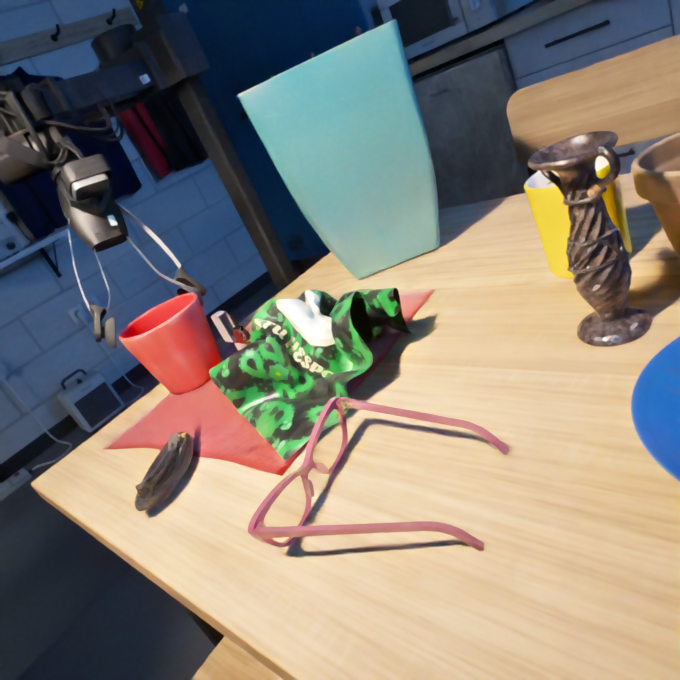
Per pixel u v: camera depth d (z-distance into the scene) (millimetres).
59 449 2777
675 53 893
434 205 722
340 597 328
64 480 627
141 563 437
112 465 609
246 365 562
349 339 509
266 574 369
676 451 300
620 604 258
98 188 679
